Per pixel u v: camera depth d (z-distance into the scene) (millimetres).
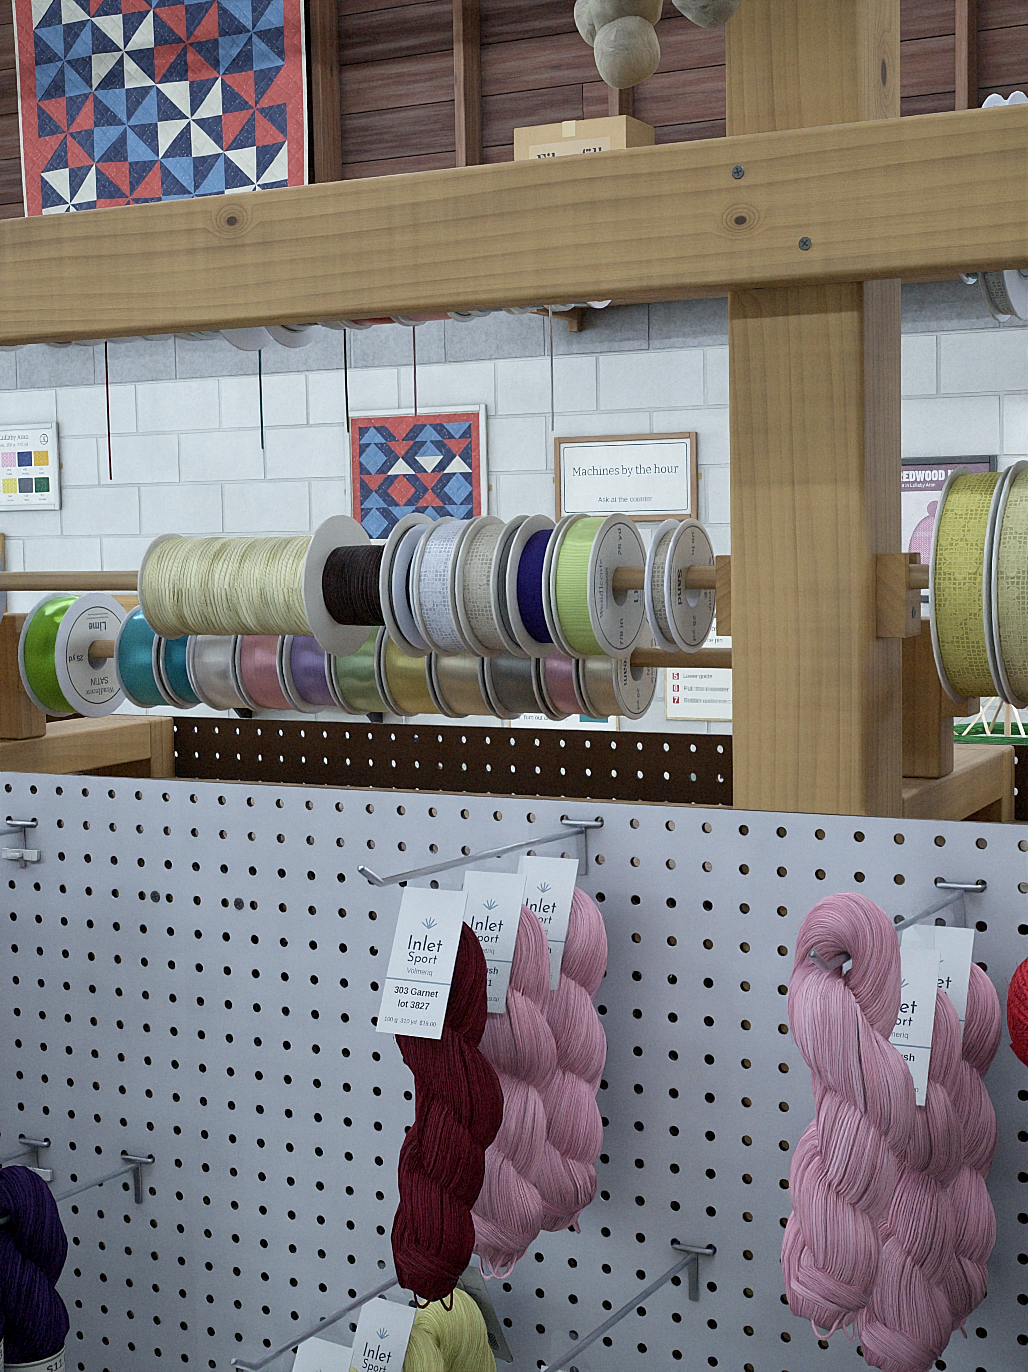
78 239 1420
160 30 7526
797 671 1238
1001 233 1121
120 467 7932
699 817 1270
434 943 1123
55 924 1524
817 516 1224
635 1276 1318
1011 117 1113
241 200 1354
